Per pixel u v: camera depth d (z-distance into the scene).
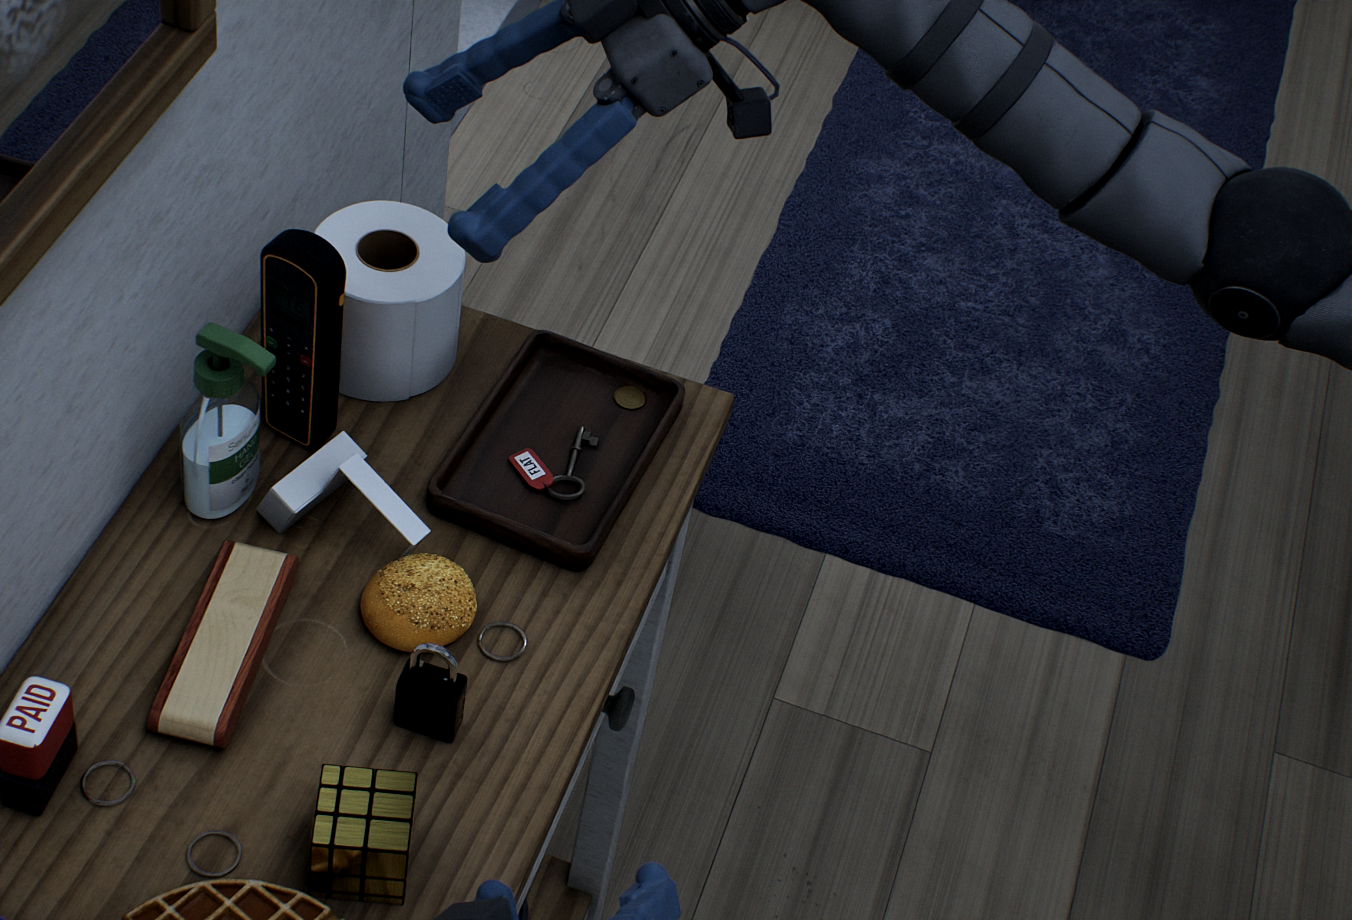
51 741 1.247
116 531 1.432
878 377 2.833
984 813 2.381
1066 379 2.881
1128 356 2.930
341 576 1.432
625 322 2.846
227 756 1.323
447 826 1.310
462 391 1.566
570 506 1.495
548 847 2.274
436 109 1.314
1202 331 2.988
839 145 3.164
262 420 1.519
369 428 1.528
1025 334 2.932
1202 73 3.421
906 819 2.361
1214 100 3.373
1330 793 2.467
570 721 1.377
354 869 1.241
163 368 1.457
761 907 2.259
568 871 2.058
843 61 3.318
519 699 1.383
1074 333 2.948
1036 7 3.484
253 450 1.436
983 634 2.560
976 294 2.975
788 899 2.270
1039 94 1.199
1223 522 2.744
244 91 1.437
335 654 1.388
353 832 1.232
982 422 2.801
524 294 2.857
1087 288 3.017
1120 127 1.207
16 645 1.364
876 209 3.072
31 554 1.340
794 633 2.521
